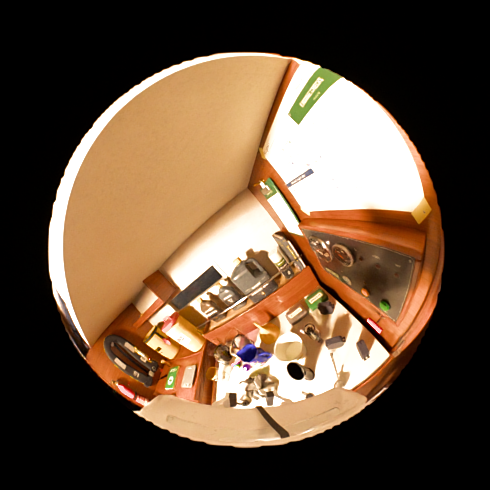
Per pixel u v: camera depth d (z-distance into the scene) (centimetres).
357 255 16.0
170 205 22.7
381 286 12.2
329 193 17.8
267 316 63.8
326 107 5.4
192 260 76.9
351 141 7.0
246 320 63.6
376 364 11.2
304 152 15.4
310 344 38.0
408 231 5.7
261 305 61.2
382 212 9.6
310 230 28.3
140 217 16.7
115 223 11.5
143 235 22.8
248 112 10.8
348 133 6.5
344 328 32.9
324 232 22.7
